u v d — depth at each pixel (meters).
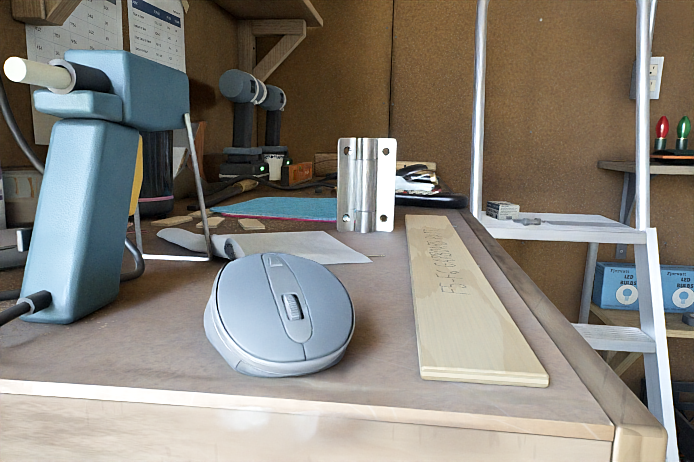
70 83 0.280
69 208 0.284
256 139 1.597
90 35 0.755
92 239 0.287
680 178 1.483
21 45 0.625
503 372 0.218
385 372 0.229
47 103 0.283
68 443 0.218
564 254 1.554
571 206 1.529
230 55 1.340
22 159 0.632
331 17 1.518
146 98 0.332
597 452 0.193
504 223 1.100
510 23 1.466
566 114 1.488
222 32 1.277
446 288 0.339
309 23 1.416
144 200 0.605
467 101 1.513
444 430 0.198
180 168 0.837
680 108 1.453
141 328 0.275
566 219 1.177
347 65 1.536
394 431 0.200
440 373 0.221
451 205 0.766
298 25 1.365
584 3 1.436
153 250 0.460
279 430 0.206
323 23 1.524
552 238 1.041
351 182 0.565
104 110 0.292
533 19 1.457
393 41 1.509
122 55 0.308
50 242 0.280
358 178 0.558
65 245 0.279
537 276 1.574
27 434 0.220
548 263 1.564
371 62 1.526
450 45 1.493
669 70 1.440
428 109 1.530
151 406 0.211
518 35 1.468
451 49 1.495
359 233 0.563
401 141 1.554
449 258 0.425
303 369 0.218
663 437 0.189
